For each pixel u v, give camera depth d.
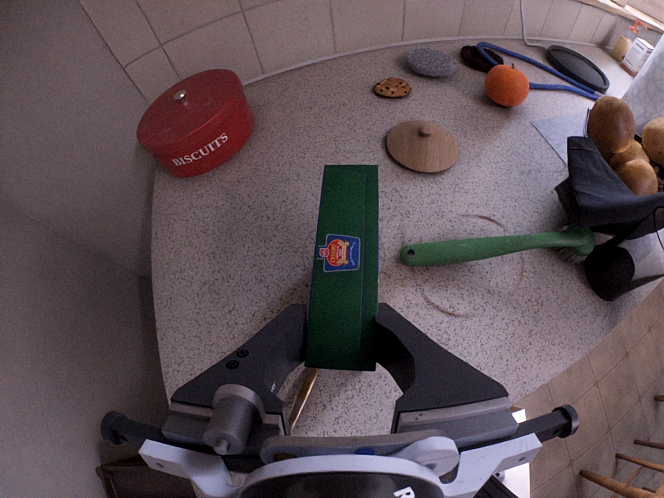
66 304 0.503
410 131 0.323
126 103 0.369
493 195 0.302
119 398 0.567
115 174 0.489
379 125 0.361
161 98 0.336
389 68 0.420
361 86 0.402
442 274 0.271
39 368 0.350
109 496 0.310
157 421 0.672
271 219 0.315
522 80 0.305
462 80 0.397
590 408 0.844
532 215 0.287
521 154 0.324
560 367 0.218
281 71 0.444
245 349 0.106
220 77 0.332
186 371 0.253
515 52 0.442
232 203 0.331
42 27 0.163
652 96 0.257
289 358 0.125
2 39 0.125
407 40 0.454
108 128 0.389
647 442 0.610
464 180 0.313
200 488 0.051
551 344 0.229
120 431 0.063
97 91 0.316
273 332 0.120
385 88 0.381
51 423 0.317
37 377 0.335
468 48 0.419
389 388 0.234
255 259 0.297
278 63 0.429
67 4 0.163
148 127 0.308
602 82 0.381
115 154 0.447
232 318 0.273
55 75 0.241
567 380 0.923
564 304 0.242
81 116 0.334
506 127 0.346
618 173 0.230
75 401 0.415
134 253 0.770
